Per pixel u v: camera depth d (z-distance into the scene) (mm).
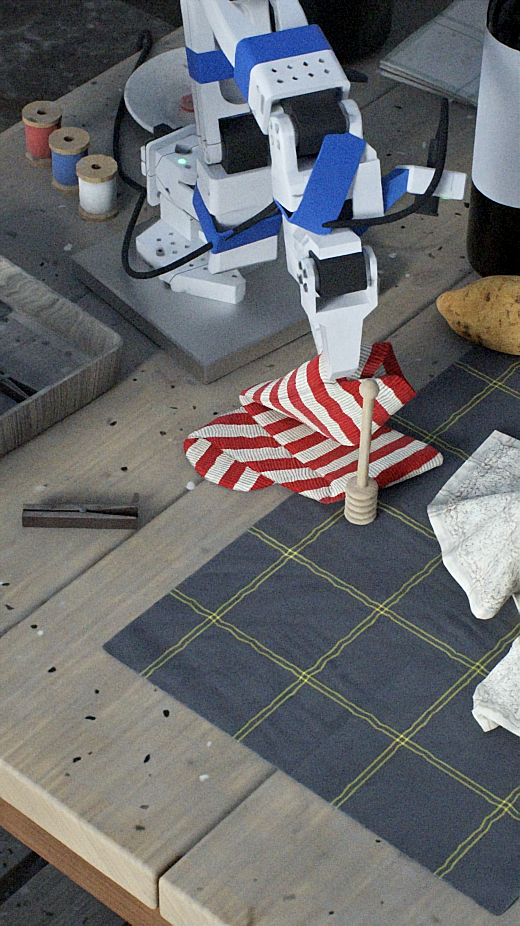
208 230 1442
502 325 1453
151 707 1249
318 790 1204
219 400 1447
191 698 1253
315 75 1275
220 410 1440
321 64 1280
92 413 1436
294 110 1264
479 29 1769
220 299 1495
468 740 1231
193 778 1211
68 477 1390
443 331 1502
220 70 1382
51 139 1600
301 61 1280
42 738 1232
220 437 1398
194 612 1303
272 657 1276
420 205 1287
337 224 1278
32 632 1292
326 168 1269
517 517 1281
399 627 1295
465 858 1171
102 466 1399
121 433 1422
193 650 1280
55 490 1382
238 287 1486
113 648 1281
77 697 1254
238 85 1305
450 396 1450
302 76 1273
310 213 1273
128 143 1667
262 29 1383
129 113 1697
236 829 1186
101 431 1423
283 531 1354
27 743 1229
